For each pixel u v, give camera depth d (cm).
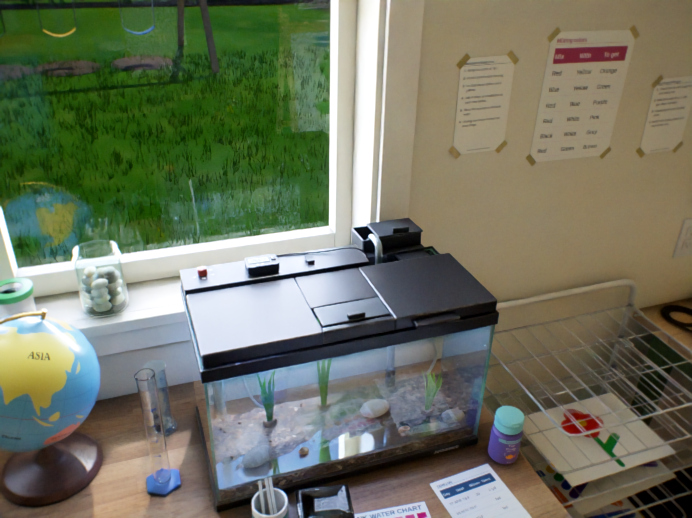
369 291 108.9
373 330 101.4
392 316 102.3
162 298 130.1
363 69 125.1
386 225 129.8
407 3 113.6
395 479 115.5
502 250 151.1
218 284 108.8
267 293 107.7
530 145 139.4
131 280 134.8
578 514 160.5
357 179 137.9
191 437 123.7
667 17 135.6
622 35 133.7
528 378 176.9
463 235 145.0
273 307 104.0
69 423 102.4
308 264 115.5
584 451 151.2
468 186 139.0
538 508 110.5
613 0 129.2
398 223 130.7
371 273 114.3
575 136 142.2
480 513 109.3
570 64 132.8
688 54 142.1
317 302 105.6
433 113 127.6
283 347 96.9
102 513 107.9
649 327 173.4
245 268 113.8
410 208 136.6
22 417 96.5
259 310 103.1
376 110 123.1
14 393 95.5
